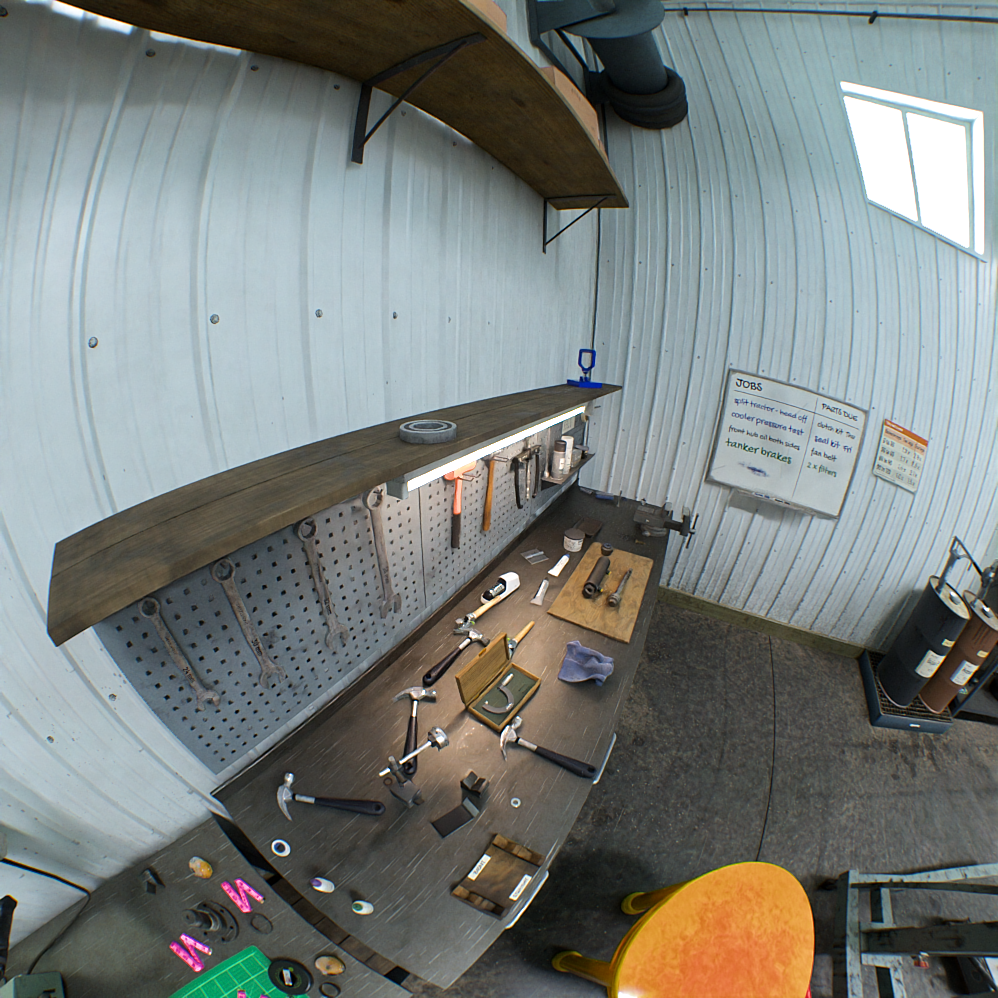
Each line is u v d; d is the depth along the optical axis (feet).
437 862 1.756
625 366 7.353
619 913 2.319
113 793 1.029
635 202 5.580
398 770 2.053
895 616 4.485
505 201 3.351
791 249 4.113
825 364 4.673
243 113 0.907
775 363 5.401
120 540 1.041
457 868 1.716
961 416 2.102
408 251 2.518
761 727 4.810
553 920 2.412
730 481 6.775
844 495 5.131
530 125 2.077
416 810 2.163
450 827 2.025
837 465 5.092
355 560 2.782
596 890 2.792
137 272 1.011
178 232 1.099
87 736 0.992
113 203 0.647
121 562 0.913
